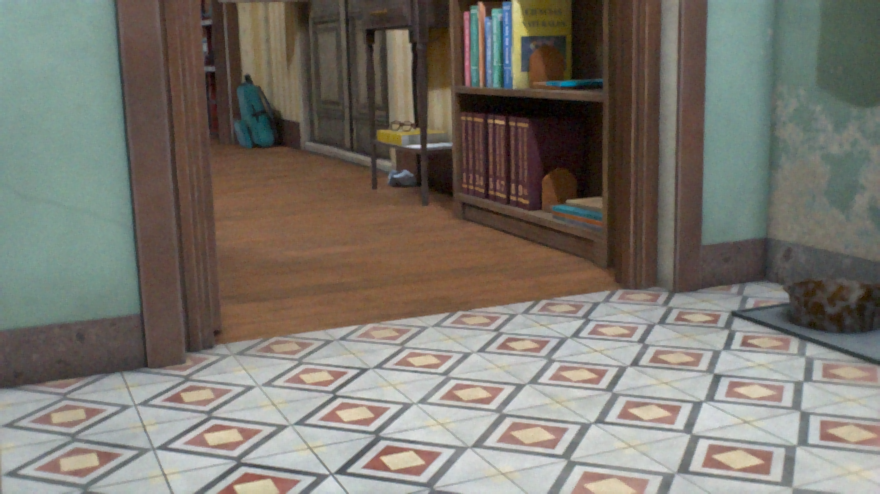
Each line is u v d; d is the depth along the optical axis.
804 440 1.389
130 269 1.756
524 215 2.881
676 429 1.441
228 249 2.876
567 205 2.746
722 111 2.213
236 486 1.288
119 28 1.671
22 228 1.674
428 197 3.581
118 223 1.735
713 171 2.230
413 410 1.545
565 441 1.407
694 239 2.223
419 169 4.124
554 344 1.870
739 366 1.714
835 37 2.074
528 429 1.455
